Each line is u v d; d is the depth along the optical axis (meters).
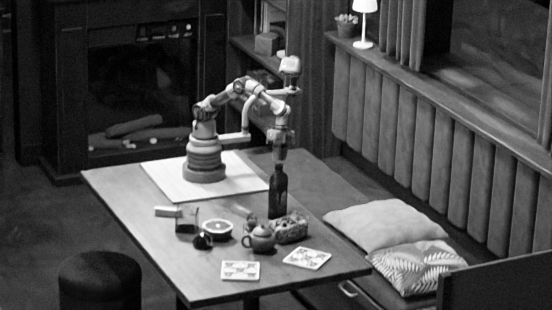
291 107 6.827
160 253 5.027
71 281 5.440
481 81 6.074
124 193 5.510
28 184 7.386
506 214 5.586
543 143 5.299
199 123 5.586
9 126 8.160
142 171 5.727
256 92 5.367
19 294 6.225
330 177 6.507
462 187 5.857
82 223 6.971
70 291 5.444
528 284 4.156
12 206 7.111
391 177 6.560
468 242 6.010
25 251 6.636
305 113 6.875
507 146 5.435
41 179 7.458
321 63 6.832
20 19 7.362
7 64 9.209
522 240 5.496
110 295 5.432
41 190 7.322
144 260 6.624
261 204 5.480
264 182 5.686
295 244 5.157
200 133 5.588
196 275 4.880
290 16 6.674
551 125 5.245
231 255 5.044
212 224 5.182
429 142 6.072
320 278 4.922
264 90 5.374
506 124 5.660
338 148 7.026
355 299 5.741
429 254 5.545
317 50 6.800
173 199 5.453
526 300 4.173
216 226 5.168
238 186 5.606
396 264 5.492
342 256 5.082
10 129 8.116
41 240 6.760
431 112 6.029
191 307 4.707
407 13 6.118
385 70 6.237
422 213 6.337
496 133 5.559
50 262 6.544
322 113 6.921
